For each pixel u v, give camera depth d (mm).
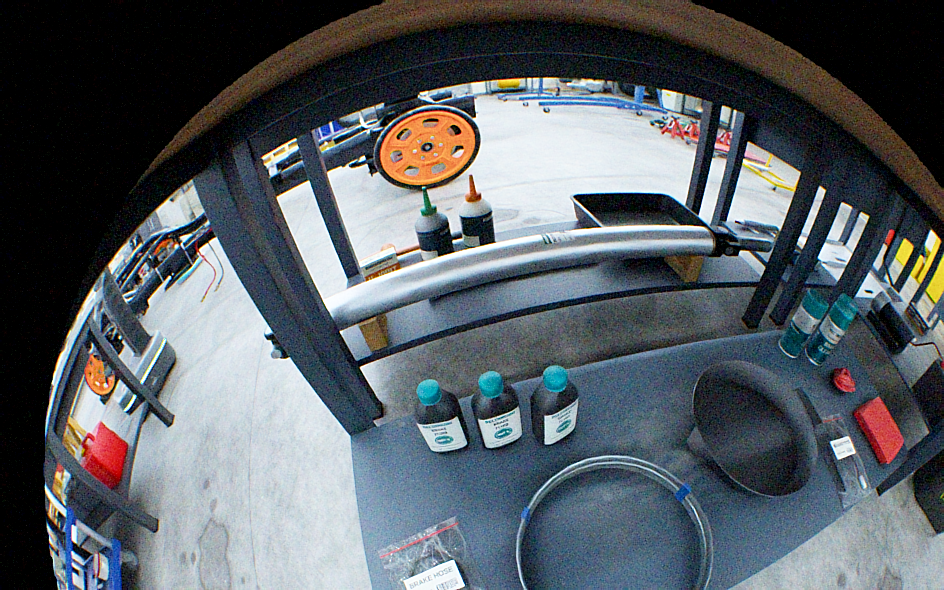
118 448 614
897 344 690
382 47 115
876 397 730
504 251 695
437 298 846
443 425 582
